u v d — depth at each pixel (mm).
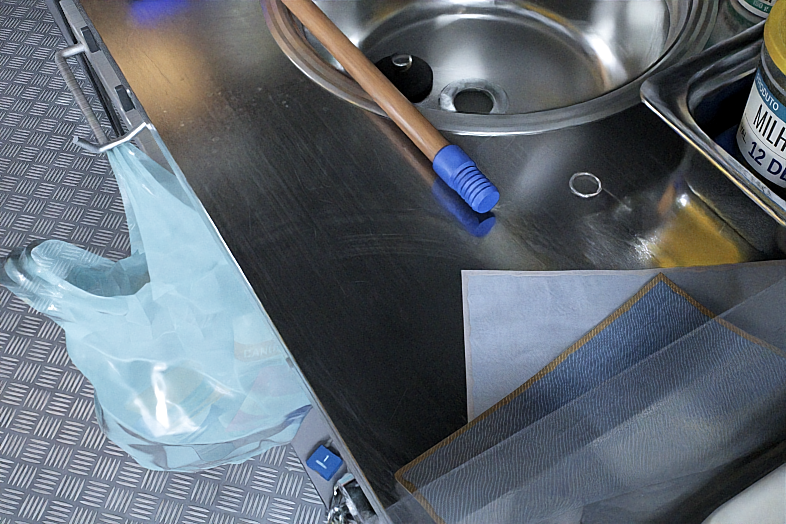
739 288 462
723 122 528
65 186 1710
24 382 1442
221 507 1300
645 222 495
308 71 579
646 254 481
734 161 437
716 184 477
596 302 460
